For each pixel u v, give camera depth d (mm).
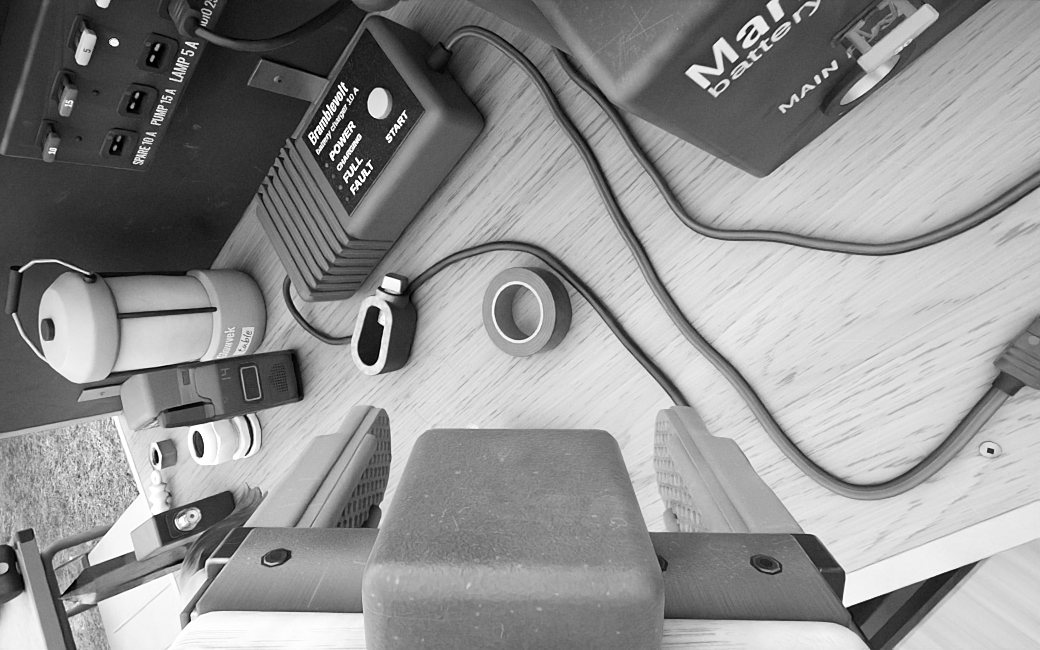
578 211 342
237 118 450
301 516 124
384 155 359
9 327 507
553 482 75
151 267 539
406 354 421
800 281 276
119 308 439
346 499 135
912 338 252
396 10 417
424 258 416
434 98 338
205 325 490
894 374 257
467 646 60
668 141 309
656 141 312
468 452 83
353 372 469
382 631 60
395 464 446
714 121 166
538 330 341
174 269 559
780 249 280
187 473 642
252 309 519
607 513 68
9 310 453
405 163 354
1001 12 229
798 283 277
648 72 126
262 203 437
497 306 361
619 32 128
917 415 253
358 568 92
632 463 332
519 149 364
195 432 536
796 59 159
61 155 353
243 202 532
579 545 62
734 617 82
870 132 256
